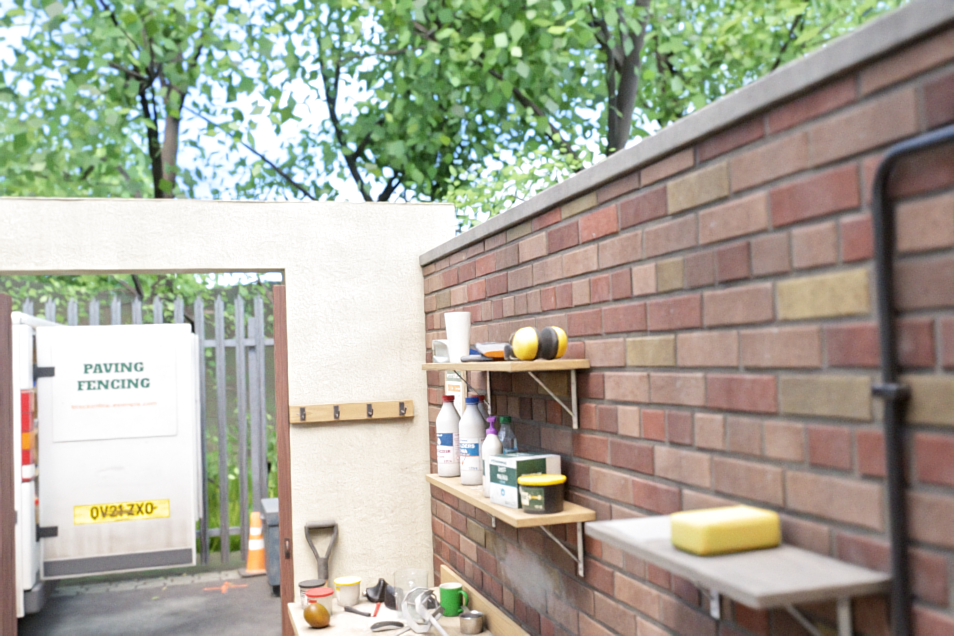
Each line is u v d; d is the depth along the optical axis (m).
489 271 2.968
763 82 1.484
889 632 1.260
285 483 3.659
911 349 1.204
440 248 3.512
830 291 1.359
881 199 1.224
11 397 3.355
